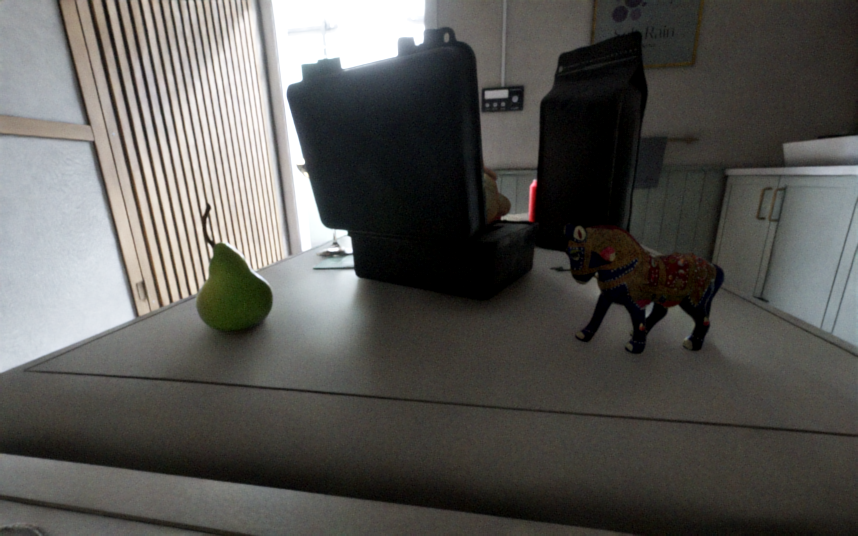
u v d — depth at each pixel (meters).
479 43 2.057
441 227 0.347
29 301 1.105
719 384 0.241
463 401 0.232
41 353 1.137
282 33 2.276
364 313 0.374
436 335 0.321
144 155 1.482
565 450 0.195
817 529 0.169
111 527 0.150
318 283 0.485
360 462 0.206
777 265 1.654
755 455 0.185
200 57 1.751
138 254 1.432
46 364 0.293
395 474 0.202
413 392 0.242
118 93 1.374
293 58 3.444
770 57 1.862
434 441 0.205
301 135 0.394
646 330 0.302
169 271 1.609
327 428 0.217
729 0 1.828
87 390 0.255
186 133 1.685
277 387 0.248
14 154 1.062
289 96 0.379
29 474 0.180
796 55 1.843
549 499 0.188
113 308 1.351
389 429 0.213
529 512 0.191
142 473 0.186
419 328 0.335
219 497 0.166
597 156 0.573
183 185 1.672
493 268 0.391
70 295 1.212
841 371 0.254
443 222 0.343
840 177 1.359
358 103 0.336
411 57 0.291
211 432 0.224
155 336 0.335
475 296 0.400
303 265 0.592
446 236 0.349
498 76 2.086
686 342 0.284
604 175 0.574
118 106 1.375
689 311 0.275
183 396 0.244
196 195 1.761
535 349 0.293
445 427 0.211
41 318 1.135
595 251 0.265
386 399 0.235
